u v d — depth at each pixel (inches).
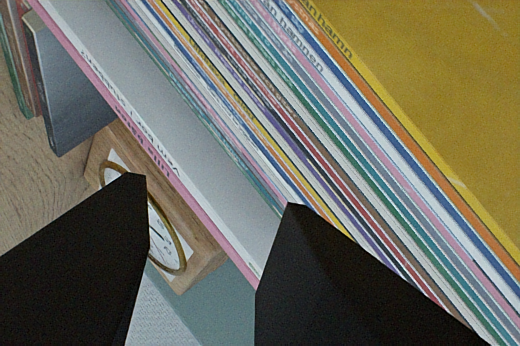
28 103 26.39
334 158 11.56
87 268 2.09
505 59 9.55
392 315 2.24
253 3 10.61
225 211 16.01
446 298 11.35
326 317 2.37
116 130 34.64
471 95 9.40
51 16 16.92
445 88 9.38
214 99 13.99
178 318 47.47
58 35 17.32
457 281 10.79
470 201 9.25
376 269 2.55
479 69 9.48
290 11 9.95
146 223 2.48
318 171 12.31
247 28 11.22
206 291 46.41
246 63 11.99
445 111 9.32
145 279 47.71
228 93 13.31
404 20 9.50
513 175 9.25
